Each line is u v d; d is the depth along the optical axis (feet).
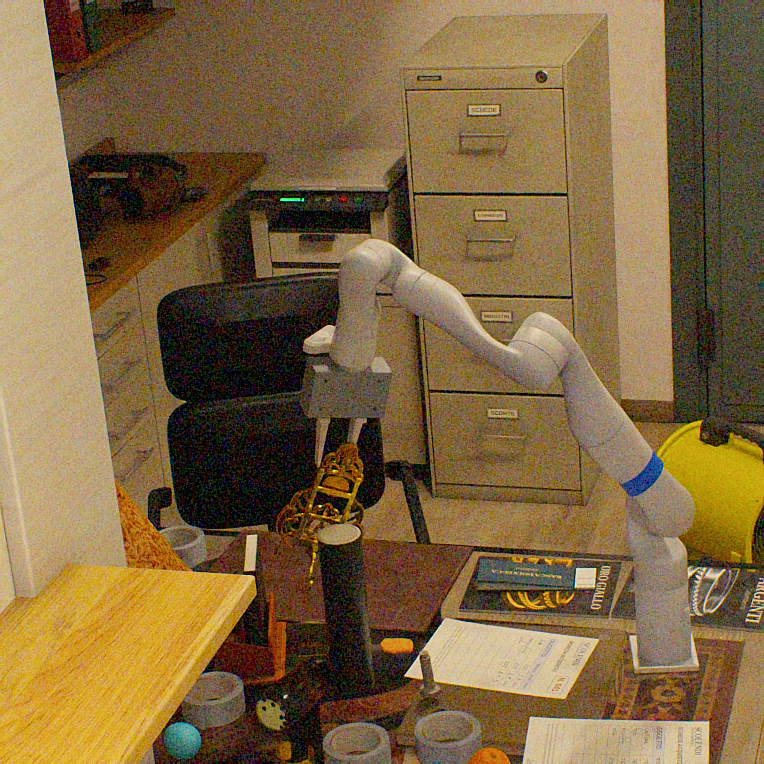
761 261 19.473
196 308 14.172
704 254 19.666
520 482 18.849
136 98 20.754
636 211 19.652
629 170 19.507
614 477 10.544
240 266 20.117
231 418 14.394
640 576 10.984
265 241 19.090
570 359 10.158
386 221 18.641
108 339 17.054
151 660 5.152
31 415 5.474
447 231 18.053
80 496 5.794
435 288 10.146
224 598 5.437
